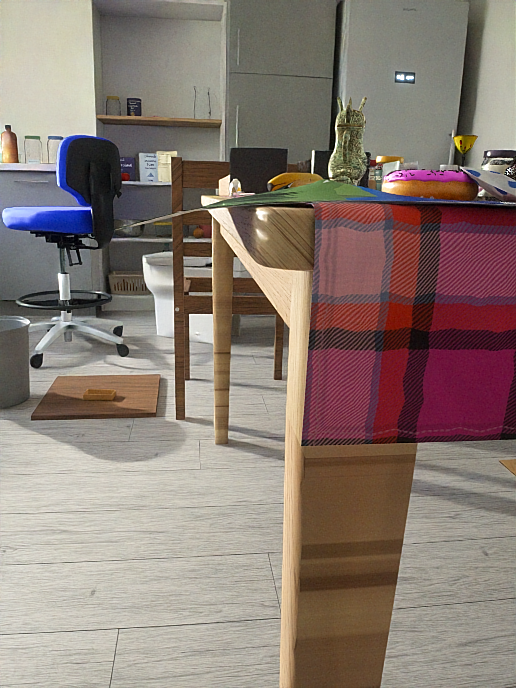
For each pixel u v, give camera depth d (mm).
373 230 214
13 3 3242
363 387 230
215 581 1078
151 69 3422
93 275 3223
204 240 3457
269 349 2727
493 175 540
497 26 2854
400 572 1118
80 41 3349
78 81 3411
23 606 992
